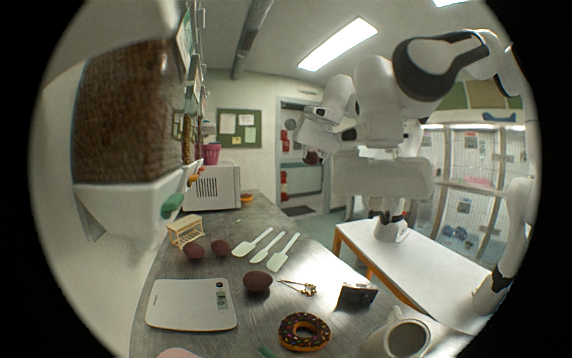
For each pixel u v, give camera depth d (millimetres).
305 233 641
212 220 732
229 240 565
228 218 774
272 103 2341
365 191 264
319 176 4404
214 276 352
